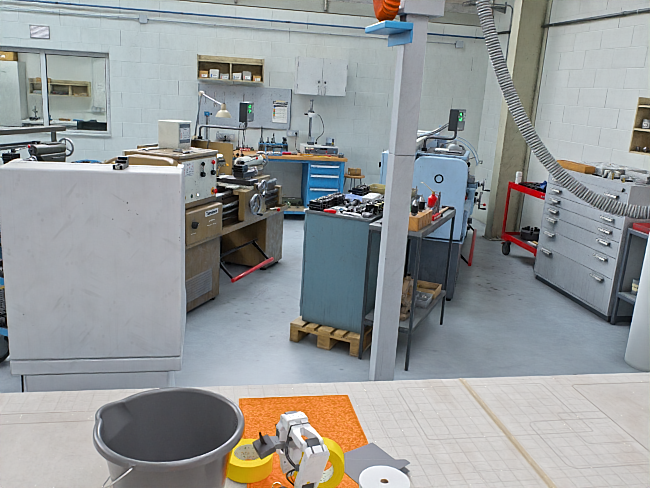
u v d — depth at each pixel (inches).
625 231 200.36
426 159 208.64
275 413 77.11
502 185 314.32
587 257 218.37
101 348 90.49
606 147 250.35
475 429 76.66
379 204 170.94
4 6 304.42
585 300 219.20
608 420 80.89
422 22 122.95
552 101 289.97
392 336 139.97
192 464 51.02
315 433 54.74
